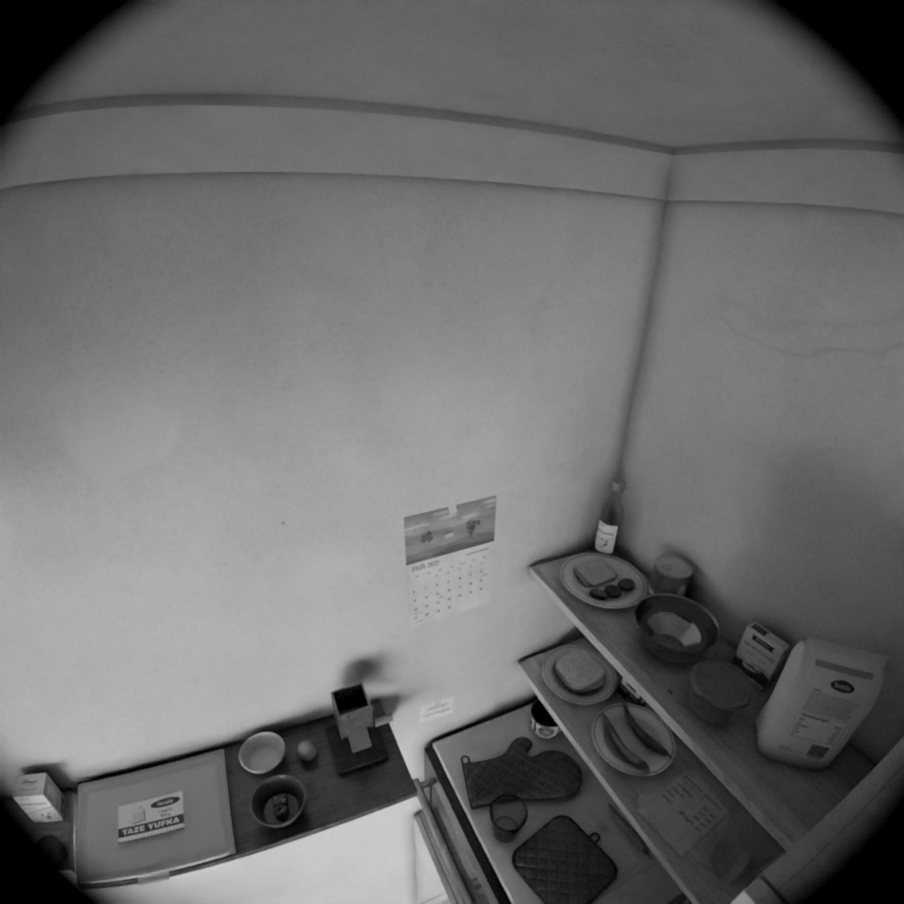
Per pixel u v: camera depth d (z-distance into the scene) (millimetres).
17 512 663
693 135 665
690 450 971
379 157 665
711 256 848
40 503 674
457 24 333
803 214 681
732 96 451
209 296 666
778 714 679
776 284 747
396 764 1002
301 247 691
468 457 969
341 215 695
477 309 846
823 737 652
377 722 1031
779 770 692
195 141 560
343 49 387
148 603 812
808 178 638
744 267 793
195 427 731
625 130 680
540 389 974
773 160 658
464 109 609
